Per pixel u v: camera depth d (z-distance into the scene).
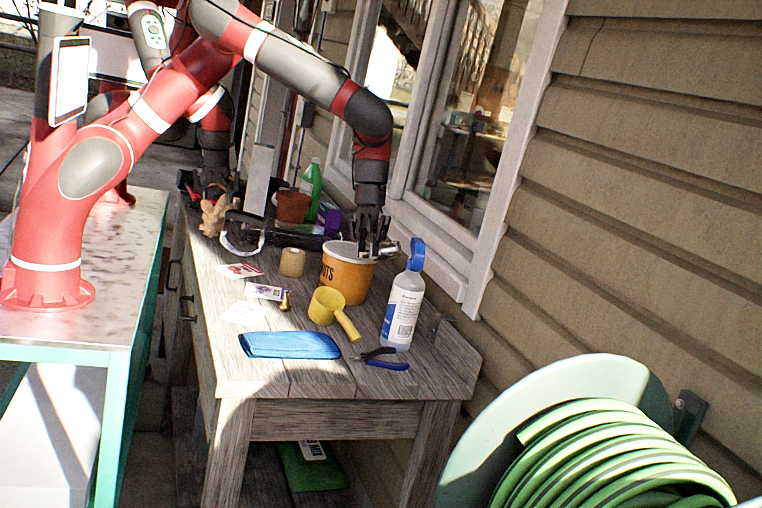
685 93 0.992
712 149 0.914
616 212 1.078
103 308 1.401
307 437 1.321
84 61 1.338
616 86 1.135
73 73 1.265
